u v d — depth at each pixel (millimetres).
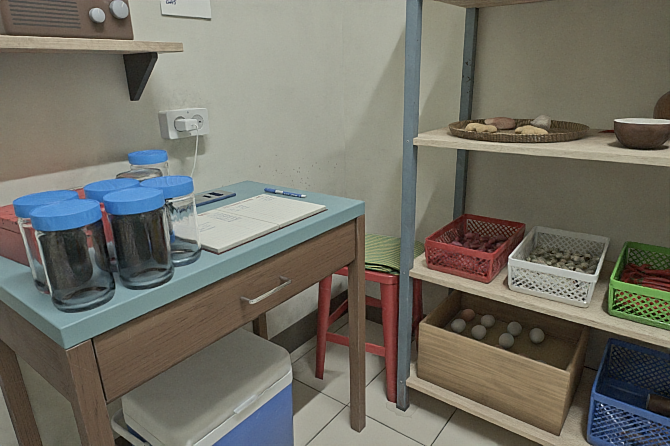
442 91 1500
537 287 1113
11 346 825
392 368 1456
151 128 1137
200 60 1214
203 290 794
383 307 1415
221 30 1251
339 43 1669
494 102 1408
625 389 1333
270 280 931
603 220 1310
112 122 1056
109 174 1072
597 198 1304
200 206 1146
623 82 1192
